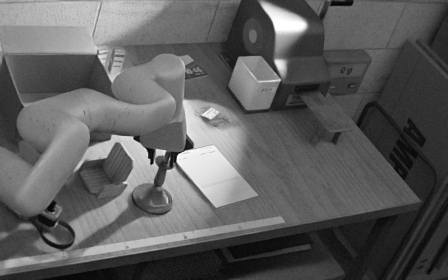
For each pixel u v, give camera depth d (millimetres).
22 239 1860
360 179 2421
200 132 2363
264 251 2602
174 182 2168
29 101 2231
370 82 3303
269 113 2537
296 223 2189
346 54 3030
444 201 3255
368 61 3065
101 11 2461
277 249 2626
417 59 3132
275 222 2166
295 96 2541
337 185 2366
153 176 2161
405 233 3261
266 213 2184
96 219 1982
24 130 1548
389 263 3292
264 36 2532
